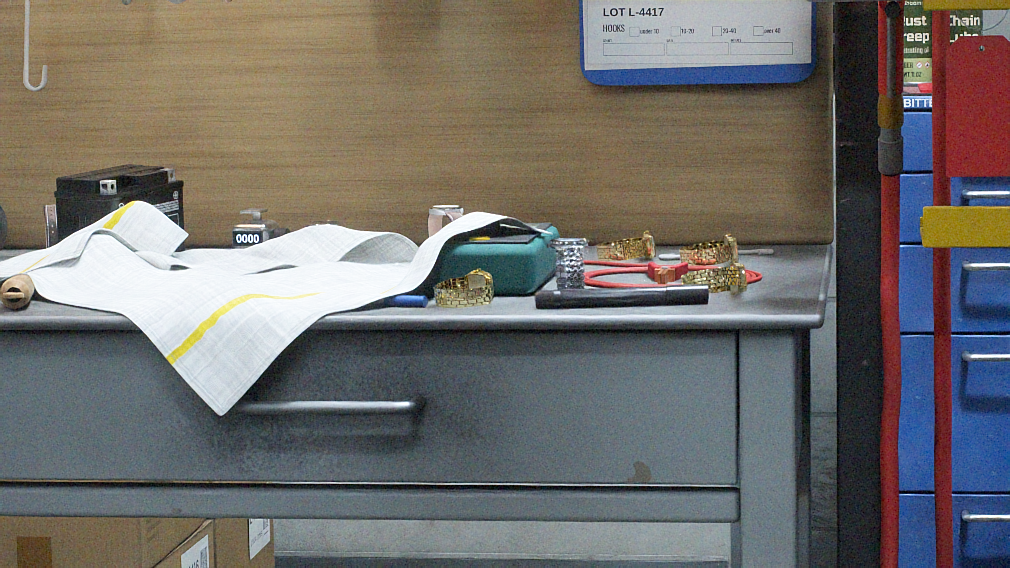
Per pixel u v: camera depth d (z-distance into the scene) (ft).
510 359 6.877
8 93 8.729
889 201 7.693
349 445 6.965
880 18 7.396
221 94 8.630
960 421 13.341
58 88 8.704
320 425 6.969
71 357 7.041
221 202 8.674
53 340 7.043
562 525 14.917
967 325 13.279
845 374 8.241
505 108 8.507
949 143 7.353
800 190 8.407
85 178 8.037
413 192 8.581
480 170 8.542
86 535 11.700
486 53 8.494
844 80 8.133
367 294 7.007
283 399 6.974
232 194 8.665
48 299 7.235
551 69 8.471
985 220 7.269
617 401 6.851
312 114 8.596
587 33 8.371
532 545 14.955
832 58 8.359
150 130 8.678
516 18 8.467
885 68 7.484
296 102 8.599
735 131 8.414
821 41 8.342
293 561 15.150
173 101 8.655
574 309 6.867
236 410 6.996
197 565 12.656
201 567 12.729
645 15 8.337
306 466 6.988
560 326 6.758
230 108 8.632
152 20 8.633
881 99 7.544
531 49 8.472
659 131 8.447
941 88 7.951
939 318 8.069
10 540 11.748
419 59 8.526
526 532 14.951
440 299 6.941
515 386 6.884
